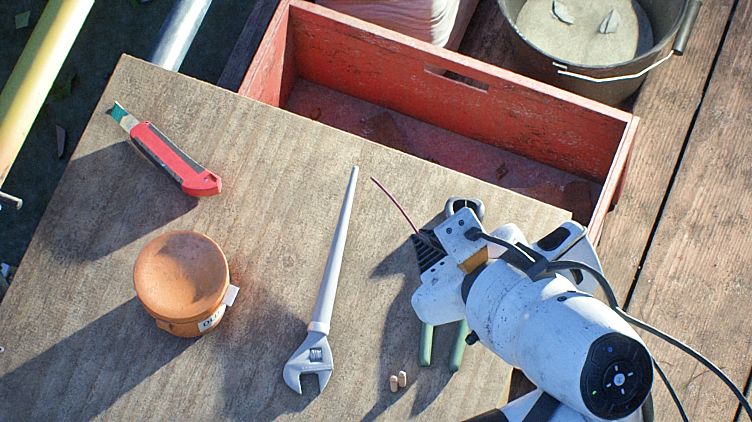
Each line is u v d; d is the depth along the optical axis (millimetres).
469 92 3217
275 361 2359
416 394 2340
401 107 3371
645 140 3388
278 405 2338
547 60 3190
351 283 2394
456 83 3207
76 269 2407
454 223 1740
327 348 2349
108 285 2399
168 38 2785
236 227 2424
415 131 3383
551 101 3131
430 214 2425
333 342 2366
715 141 3384
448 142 3374
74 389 2350
